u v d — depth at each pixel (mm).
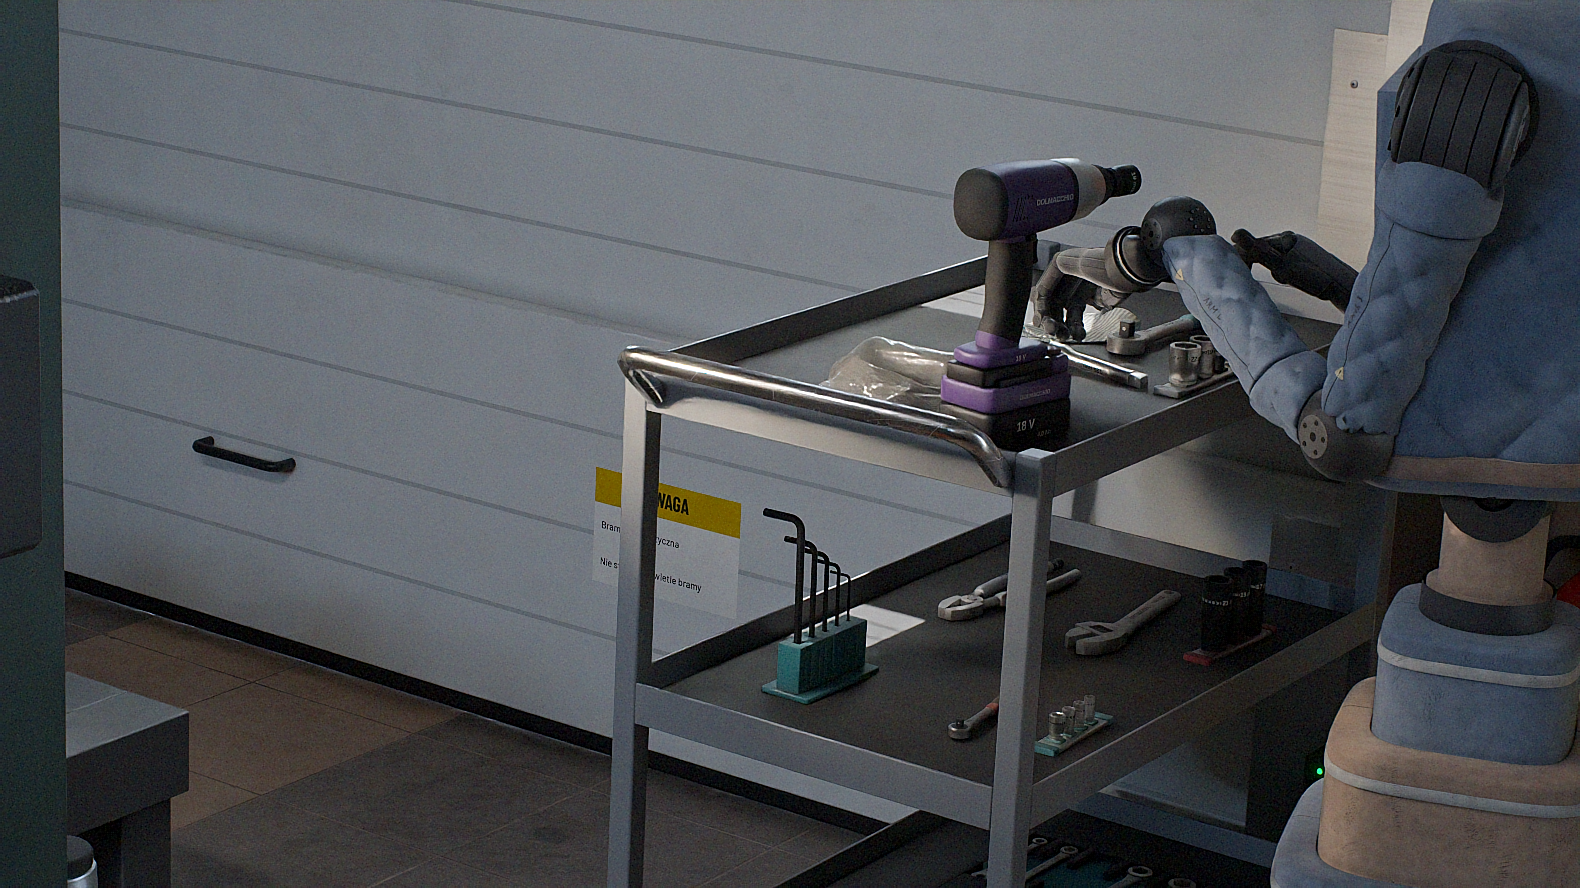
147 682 4920
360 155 4809
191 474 5067
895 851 4021
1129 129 4096
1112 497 4160
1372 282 3012
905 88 4267
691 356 3492
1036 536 3170
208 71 4945
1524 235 3019
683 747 4629
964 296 3873
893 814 4448
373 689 4938
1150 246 3298
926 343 3659
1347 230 3957
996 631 3782
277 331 4907
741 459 4474
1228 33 3995
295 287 4870
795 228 4406
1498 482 3097
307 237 4899
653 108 4498
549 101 4596
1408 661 3254
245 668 4995
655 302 4561
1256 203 4019
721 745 3435
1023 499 3169
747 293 4471
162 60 4993
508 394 4681
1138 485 4136
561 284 4647
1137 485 4137
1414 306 3002
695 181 4483
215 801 4508
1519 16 3024
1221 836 4062
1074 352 3580
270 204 4928
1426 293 2991
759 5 4368
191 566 5106
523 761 4698
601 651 4678
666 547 4574
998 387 3260
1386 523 3834
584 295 4628
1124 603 3897
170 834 4014
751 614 4516
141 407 5099
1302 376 3150
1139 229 3368
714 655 3637
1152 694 3612
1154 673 3676
